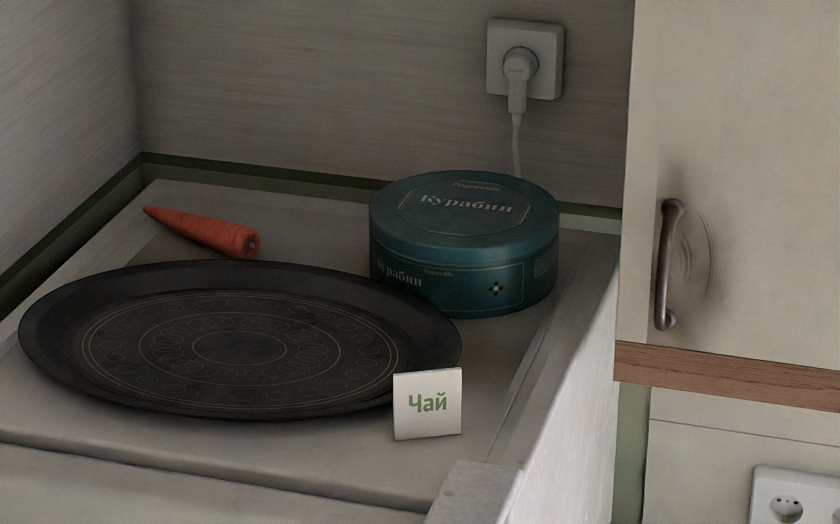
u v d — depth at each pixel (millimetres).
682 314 1563
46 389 1539
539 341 1623
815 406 1565
